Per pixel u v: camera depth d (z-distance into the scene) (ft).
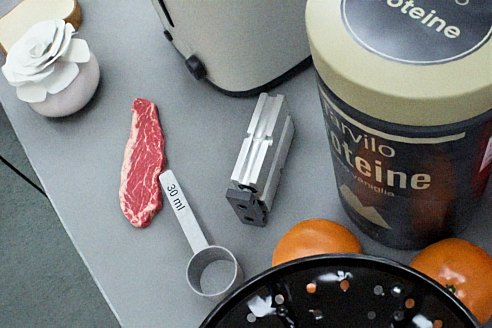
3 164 2.271
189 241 1.342
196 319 1.325
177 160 1.588
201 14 1.320
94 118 1.766
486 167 0.970
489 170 1.017
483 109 0.751
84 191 1.621
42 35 1.670
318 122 1.528
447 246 1.103
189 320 1.328
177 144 1.618
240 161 1.318
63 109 1.694
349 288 0.851
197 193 1.513
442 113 0.742
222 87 1.606
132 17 1.985
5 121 2.054
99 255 1.492
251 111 1.609
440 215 1.071
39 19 2.012
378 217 1.144
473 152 0.861
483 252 1.095
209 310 1.328
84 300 3.424
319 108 1.552
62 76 1.637
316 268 0.858
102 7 2.071
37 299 3.093
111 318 3.810
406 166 0.893
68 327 3.527
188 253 1.425
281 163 1.457
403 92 0.729
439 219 1.089
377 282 0.833
